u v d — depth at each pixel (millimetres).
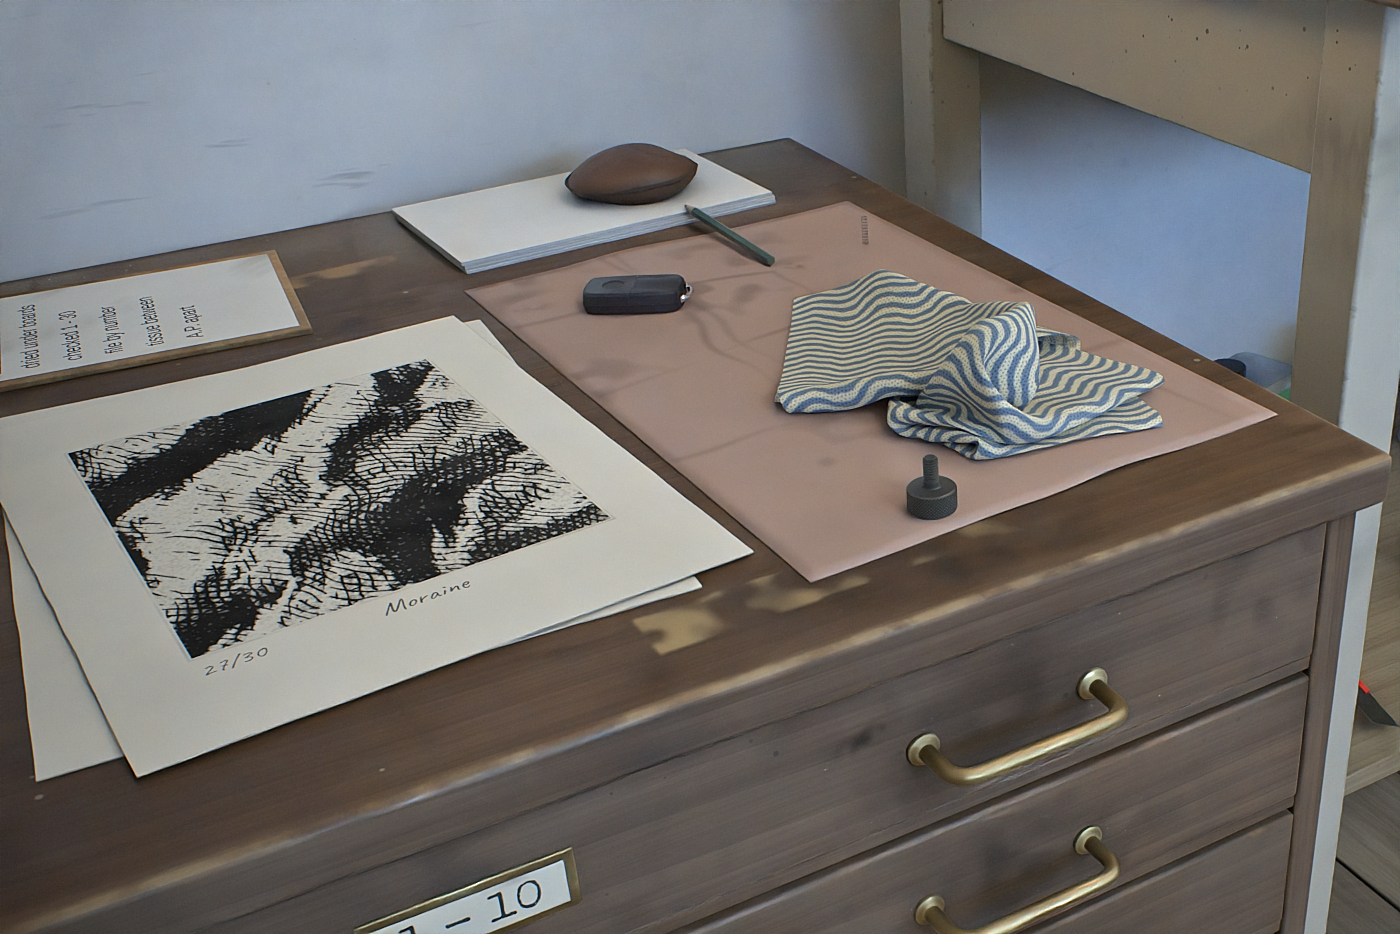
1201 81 1075
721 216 1206
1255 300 1803
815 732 740
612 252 1143
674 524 798
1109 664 827
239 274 1106
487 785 642
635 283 1046
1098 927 918
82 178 1137
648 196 1198
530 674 695
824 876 786
